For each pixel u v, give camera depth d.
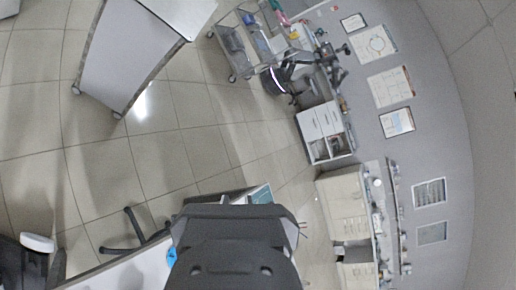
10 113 0.464
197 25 0.681
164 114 1.426
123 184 1.037
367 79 3.126
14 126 0.488
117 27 0.546
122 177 1.043
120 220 0.952
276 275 0.082
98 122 0.976
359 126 3.377
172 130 1.456
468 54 1.478
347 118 3.397
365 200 2.944
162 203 1.228
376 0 2.638
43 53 0.641
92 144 0.920
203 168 1.615
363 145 3.392
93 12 0.954
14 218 0.405
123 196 1.015
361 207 3.033
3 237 0.287
